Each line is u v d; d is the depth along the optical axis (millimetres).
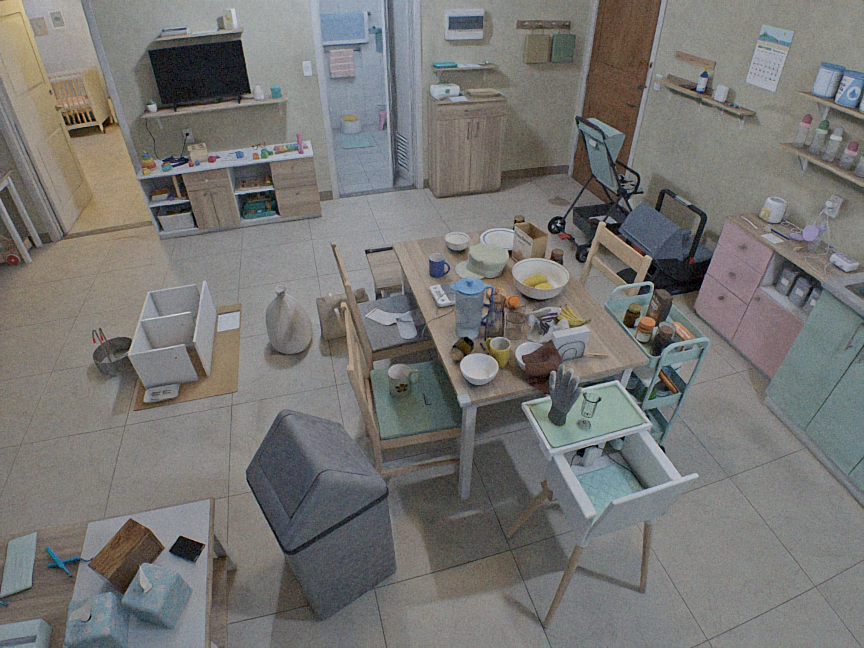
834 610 1767
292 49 3881
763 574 1912
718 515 2142
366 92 6501
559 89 4745
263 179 4345
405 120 4723
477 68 4252
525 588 1911
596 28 4304
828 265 2416
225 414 2629
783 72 2647
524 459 2410
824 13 2310
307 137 4365
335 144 6127
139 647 1321
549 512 2180
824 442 2269
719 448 2441
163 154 4080
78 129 7163
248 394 2749
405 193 4907
